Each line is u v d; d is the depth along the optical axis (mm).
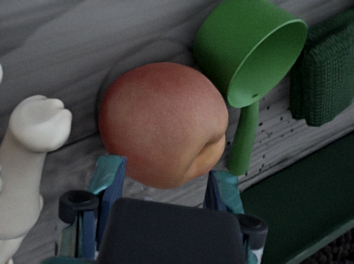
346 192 458
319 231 421
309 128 495
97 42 317
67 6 295
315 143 514
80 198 194
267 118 450
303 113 437
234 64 315
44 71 305
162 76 296
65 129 228
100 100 339
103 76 331
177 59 360
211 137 300
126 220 118
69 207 189
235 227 124
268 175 493
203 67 344
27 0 280
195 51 343
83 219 184
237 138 404
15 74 296
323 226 426
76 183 360
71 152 345
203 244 114
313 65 382
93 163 361
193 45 362
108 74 333
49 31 295
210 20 329
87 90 329
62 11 294
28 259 368
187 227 120
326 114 423
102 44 320
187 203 442
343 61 388
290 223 432
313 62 380
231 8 325
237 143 407
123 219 118
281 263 390
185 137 284
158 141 284
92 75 326
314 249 404
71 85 321
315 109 416
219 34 323
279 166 497
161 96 286
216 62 326
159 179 302
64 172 350
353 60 398
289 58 366
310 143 508
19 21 283
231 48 317
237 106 354
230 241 117
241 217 200
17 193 243
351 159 497
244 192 472
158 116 283
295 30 350
